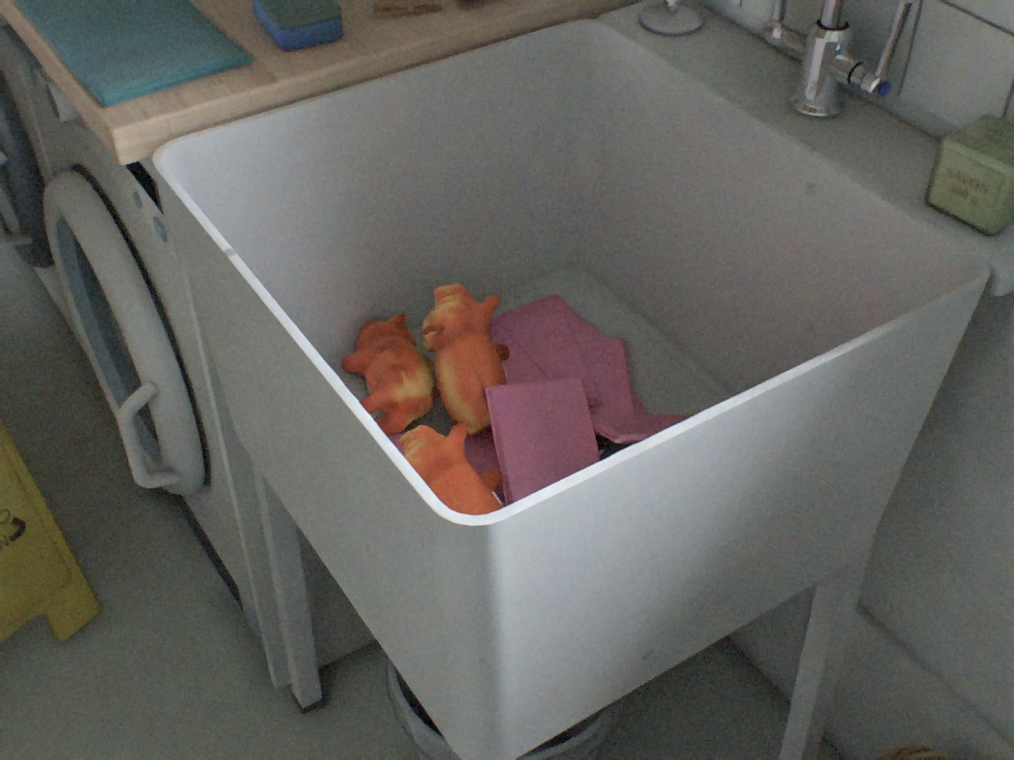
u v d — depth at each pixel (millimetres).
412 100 1218
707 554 969
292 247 1231
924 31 1067
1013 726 1320
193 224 1031
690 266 1290
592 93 1330
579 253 1455
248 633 1766
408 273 1335
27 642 1754
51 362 2213
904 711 1460
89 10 1235
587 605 905
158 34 1195
